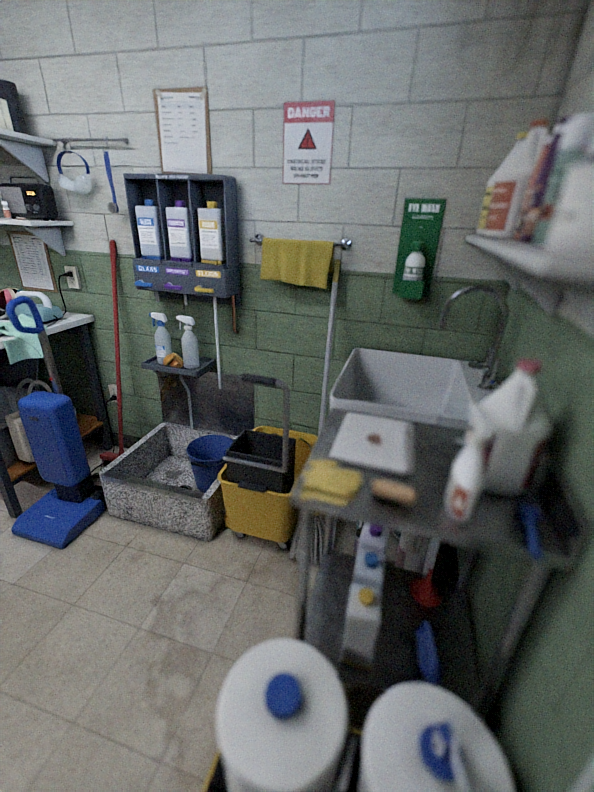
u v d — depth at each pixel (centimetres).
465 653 114.3
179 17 144.9
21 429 184.6
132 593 155.0
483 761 76.2
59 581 159.1
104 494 188.2
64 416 168.8
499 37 122.2
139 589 156.8
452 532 75.8
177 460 231.8
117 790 103.2
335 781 97.8
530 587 77.4
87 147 175.5
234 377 202.7
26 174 190.2
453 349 164.8
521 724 83.1
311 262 159.7
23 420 168.3
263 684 86.7
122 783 104.4
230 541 181.0
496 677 90.1
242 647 137.2
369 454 97.4
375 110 138.8
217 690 124.8
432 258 152.2
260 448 174.1
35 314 158.0
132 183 168.3
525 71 123.5
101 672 128.6
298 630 104.7
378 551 123.2
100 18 152.8
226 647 137.0
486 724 102.9
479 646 117.9
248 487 156.8
